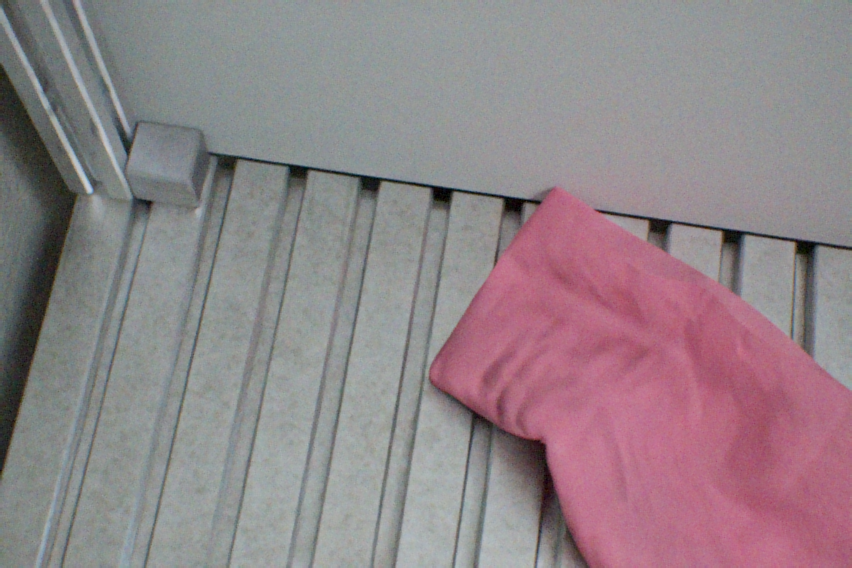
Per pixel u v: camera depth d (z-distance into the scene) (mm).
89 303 563
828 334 567
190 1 474
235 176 587
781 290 574
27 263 661
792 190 540
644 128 511
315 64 503
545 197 582
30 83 489
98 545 526
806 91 468
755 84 469
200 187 579
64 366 553
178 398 561
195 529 529
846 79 457
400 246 577
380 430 546
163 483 536
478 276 573
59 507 538
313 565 525
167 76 530
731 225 580
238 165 590
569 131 522
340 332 574
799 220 565
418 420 548
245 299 566
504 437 546
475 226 582
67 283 566
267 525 530
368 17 466
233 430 545
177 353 567
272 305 578
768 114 487
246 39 494
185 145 562
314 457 553
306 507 545
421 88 508
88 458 539
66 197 710
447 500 536
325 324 563
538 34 460
